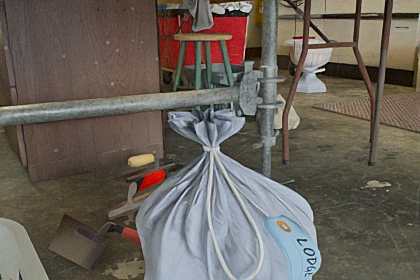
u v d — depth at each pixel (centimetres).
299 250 59.2
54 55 141.9
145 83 162.2
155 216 64.0
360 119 238.8
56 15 139.0
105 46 150.4
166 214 62.1
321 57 320.0
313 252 59.8
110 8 147.9
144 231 67.4
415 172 155.7
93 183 148.5
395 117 238.5
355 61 388.6
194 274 60.4
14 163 170.6
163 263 59.5
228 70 214.4
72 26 142.6
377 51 366.4
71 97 148.5
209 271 60.0
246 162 168.5
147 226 65.4
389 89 339.0
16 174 158.2
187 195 63.1
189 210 60.6
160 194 67.9
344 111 255.5
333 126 223.9
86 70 148.9
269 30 132.4
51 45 140.6
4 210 127.8
